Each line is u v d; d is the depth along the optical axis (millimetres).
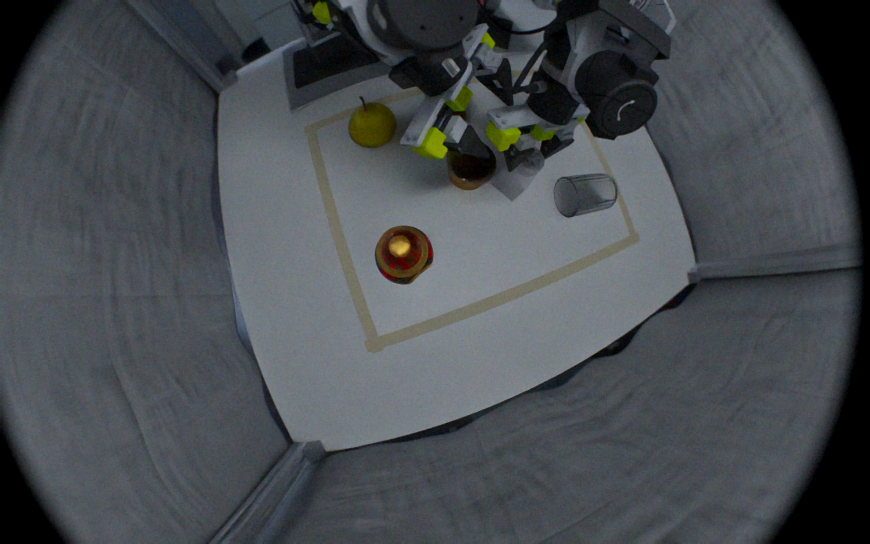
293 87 392
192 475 154
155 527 65
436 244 375
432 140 201
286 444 346
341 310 369
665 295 364
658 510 74
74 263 93
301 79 384
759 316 139
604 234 374
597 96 123
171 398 176
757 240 190
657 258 369
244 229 381
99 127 119
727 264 262
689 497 65
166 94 242
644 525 70
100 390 93
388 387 360
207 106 376
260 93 403
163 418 153
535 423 271
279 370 363
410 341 365
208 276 318
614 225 375
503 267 372
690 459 96
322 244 377
